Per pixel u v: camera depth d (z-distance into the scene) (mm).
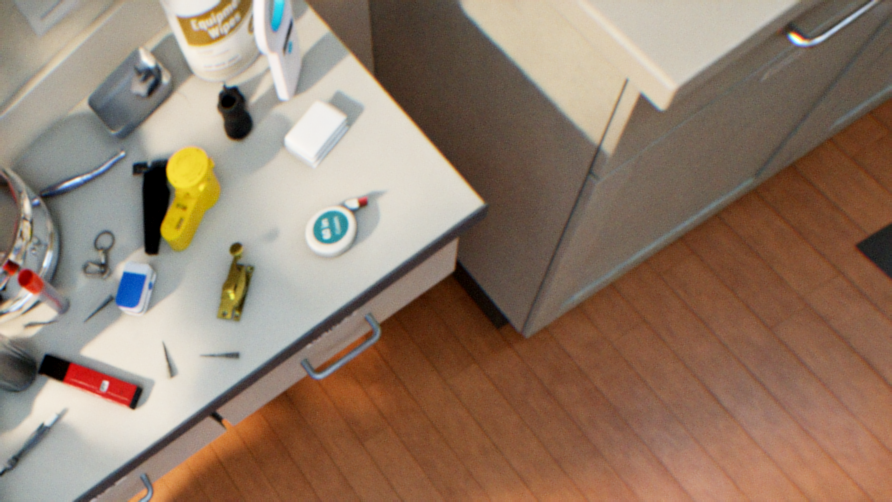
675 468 1345
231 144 855
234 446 1667
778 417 1297
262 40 714
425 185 765
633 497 1364
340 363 879
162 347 856
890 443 1235
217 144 861
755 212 1347
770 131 1039
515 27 784
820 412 1275
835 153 1312
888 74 1101
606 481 1384
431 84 1055
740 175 1167
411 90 1131
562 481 1411
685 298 1372
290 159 825
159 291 867
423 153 770
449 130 1097
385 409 1552
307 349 872
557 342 1444
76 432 885
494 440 1465
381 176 784
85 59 890
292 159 824
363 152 794
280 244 817
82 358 895
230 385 819
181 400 839
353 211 785
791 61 816
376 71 1210
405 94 1162
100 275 892
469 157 1093
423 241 759
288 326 802
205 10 759
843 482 1252
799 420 1285
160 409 848
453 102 1027
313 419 1607
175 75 894
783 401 1297
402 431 1533
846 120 1184
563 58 743
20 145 953
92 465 872
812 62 877
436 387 1519
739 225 1354
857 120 1306
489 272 1321
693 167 997
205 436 957
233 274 818
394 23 1040
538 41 763
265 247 823
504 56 838
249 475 1645
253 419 1658
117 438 864
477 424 1480
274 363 816
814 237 1309
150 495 951
